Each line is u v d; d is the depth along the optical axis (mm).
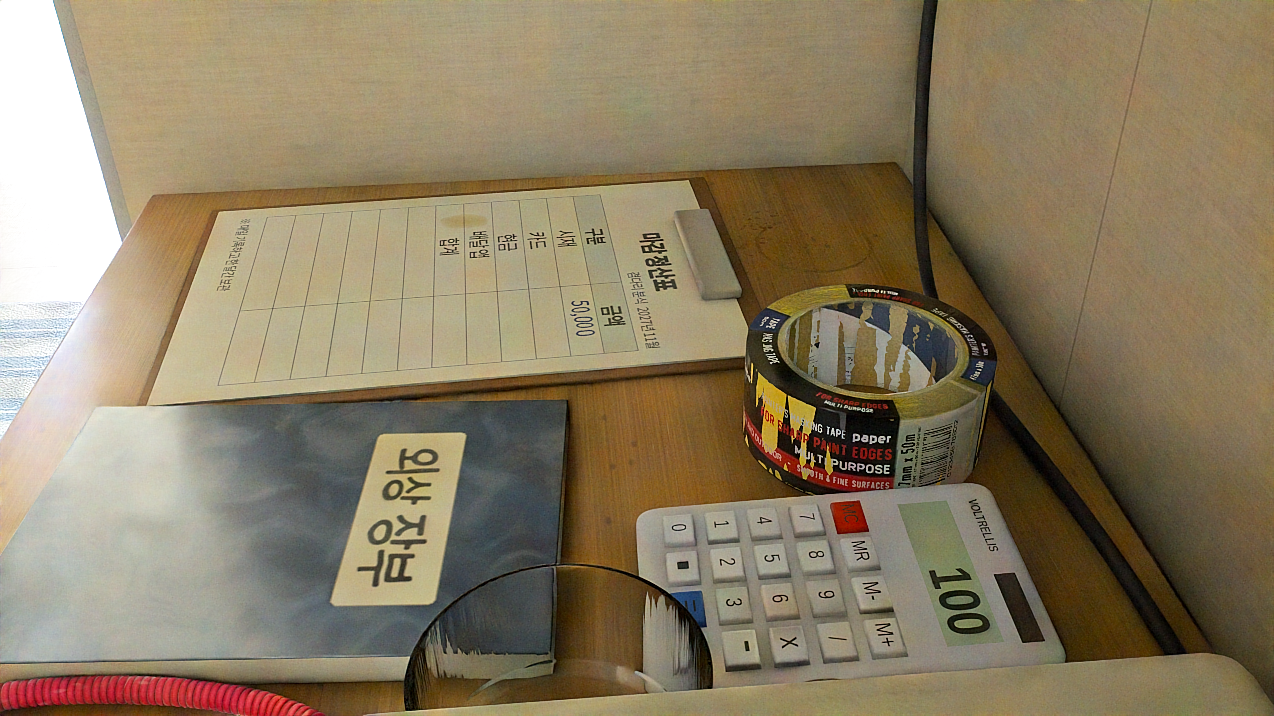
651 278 655
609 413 555
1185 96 456
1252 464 424
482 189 764
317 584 442
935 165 762
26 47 3274
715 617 426
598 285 649
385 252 684
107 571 449
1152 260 488
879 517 466
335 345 600
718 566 445
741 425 547
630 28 759
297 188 768
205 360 589
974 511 465
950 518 462
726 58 776
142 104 759
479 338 604
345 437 518
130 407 539
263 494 486
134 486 491
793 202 744
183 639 419
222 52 745
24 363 1915
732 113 797
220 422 528
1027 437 526
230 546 460
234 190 797
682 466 521
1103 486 507
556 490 487
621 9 752
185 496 485
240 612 430
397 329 612
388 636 419
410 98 772
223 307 633
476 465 501
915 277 662
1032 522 488
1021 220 625
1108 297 530
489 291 645
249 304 635
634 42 765
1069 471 516
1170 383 479
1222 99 431
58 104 2906
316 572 447
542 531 465
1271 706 242
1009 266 645
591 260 673
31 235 2313
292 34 743
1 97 2950
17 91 2984
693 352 591
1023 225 622
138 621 427
